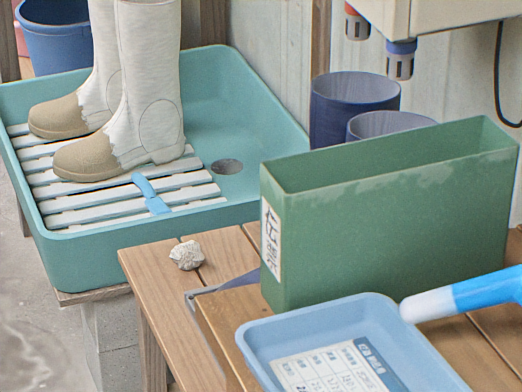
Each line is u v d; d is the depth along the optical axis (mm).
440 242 1264
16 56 2663
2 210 3045
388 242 1246
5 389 2493
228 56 2691
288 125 2409
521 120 1532
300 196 1184
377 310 1258
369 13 1507
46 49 2934
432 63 1831
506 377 1193
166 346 1902
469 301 1182
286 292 1250
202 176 2437
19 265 2845
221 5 2710
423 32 1468
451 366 1213
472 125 1277
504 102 1648
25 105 2660
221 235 2134
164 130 2438
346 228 1221
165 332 1930
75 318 2665
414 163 1286
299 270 1236
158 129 2431
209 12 2713
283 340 1252
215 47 2695
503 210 1261
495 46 1539
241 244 2107
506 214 1265
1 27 2616
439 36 1791
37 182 2475
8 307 2718
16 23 3216
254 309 1313
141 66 2341
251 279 1898
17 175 2323
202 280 2049
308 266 1237
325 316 1252
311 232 1213
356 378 1200
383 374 1202
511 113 1637
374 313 1262
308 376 1209
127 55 2336
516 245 1366
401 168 1286
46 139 2615
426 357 1184
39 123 2590
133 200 2387
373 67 2044
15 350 2592
